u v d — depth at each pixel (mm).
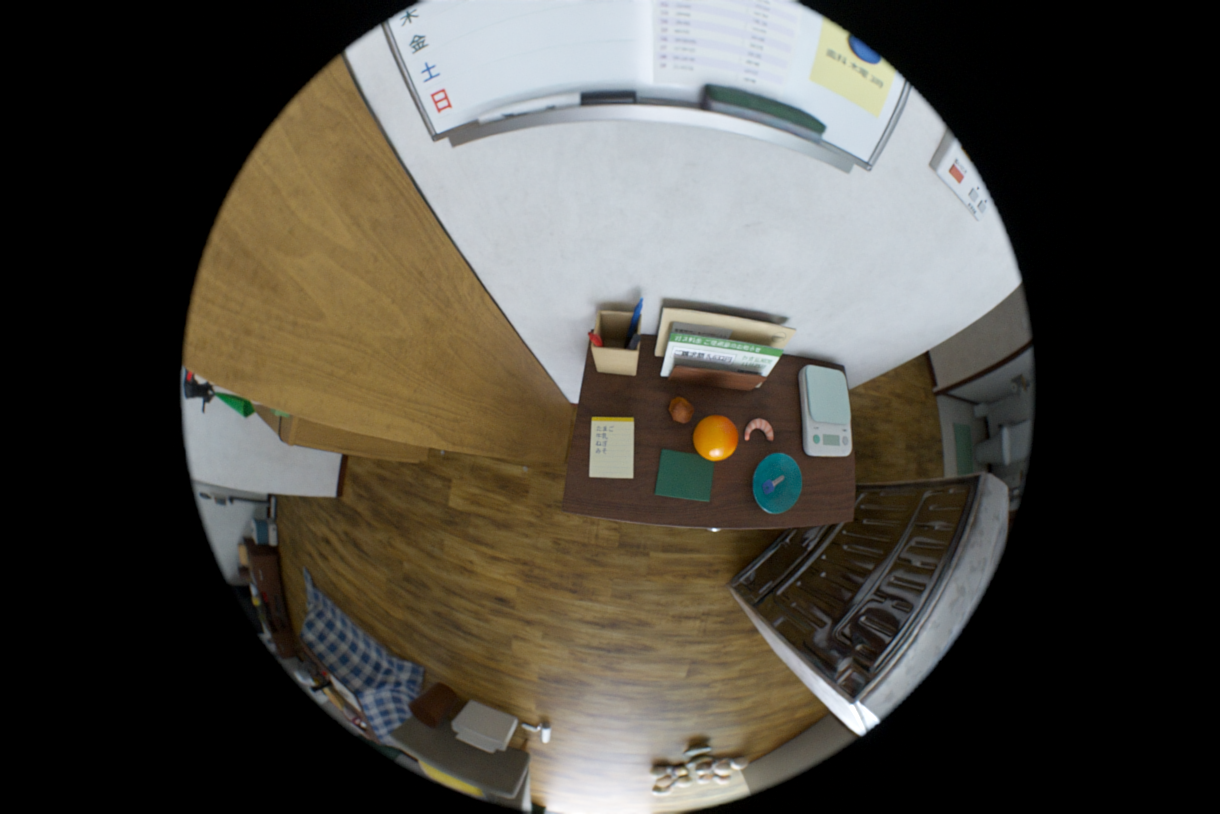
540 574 994
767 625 523
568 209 251
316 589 835
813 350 435
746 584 837
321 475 982
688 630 860
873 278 223
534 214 260
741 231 239
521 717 672
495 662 819
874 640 208
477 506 1108
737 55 71
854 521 641
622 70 102
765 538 974
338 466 1130
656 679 770
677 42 73
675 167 186
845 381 412
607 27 67
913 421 1040
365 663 627
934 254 133
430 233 248
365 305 184
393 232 193
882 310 266
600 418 446
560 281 381
